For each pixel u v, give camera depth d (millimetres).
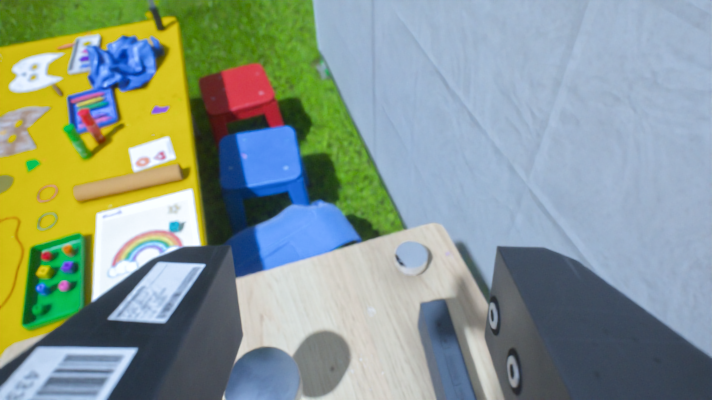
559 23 540
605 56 486
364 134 1676
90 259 958
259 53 2358
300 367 554
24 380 66
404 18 1008
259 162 1412
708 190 410
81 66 1423
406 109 1154
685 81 405
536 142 647
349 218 1637
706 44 379
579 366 69
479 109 781
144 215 1030
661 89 431
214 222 1647
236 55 2354
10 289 917
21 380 66
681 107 415
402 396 528
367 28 1297
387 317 593
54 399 63
